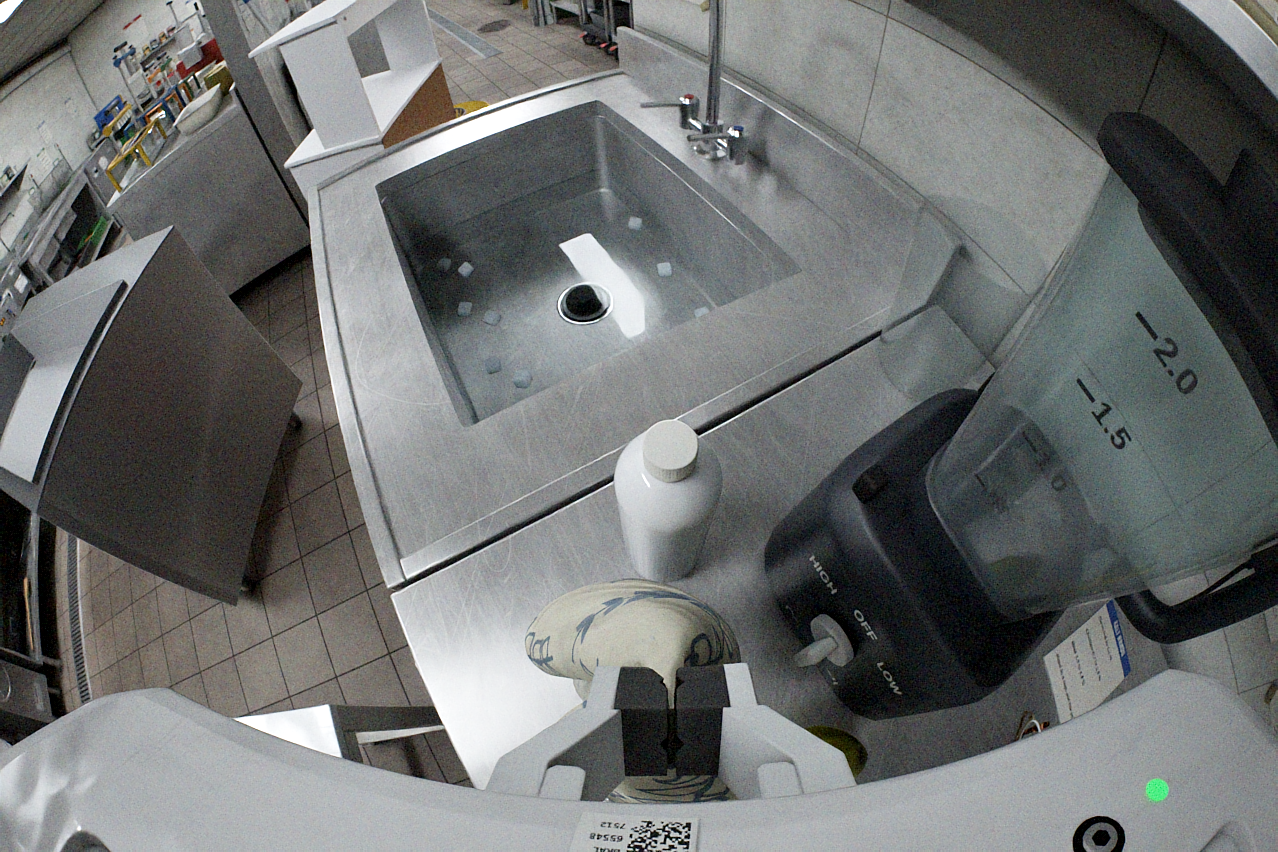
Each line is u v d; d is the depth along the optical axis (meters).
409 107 1.307
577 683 0.296
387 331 0.583
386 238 0.672
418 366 0.554
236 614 1.287
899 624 0.248
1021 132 0.328
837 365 0.514
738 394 0.504
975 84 0.342
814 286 0.575
